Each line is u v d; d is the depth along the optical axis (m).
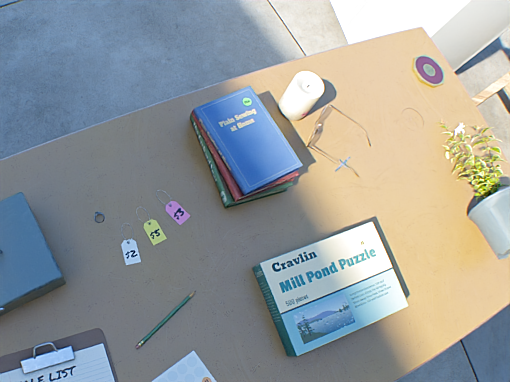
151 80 1.821
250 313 0.859
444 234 0.930
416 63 1.037
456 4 1.289
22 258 0.775
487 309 0.893
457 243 0.927
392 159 0.967
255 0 1.974
